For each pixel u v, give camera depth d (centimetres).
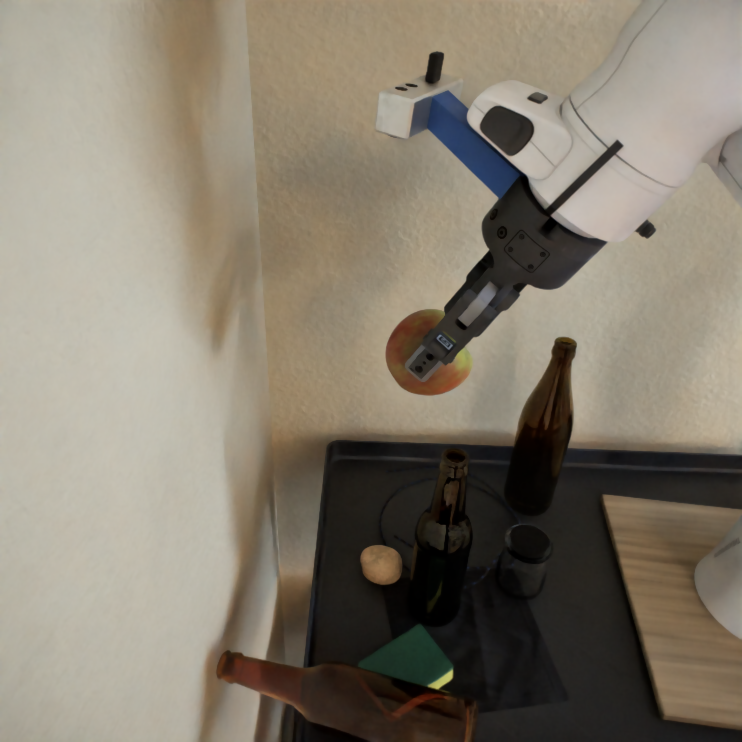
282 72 67.3
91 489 31.2
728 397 90.5
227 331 61.2
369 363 88.0
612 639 67.5
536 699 61.4
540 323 84.1
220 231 56.7
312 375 89.2
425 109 39.6
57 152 26.5
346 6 63.8
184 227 45.4
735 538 67.5
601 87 33.9
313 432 95.0
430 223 76.5
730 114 31.3
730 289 81.0
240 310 67.3
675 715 59.7
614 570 75.4
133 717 38.5
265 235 77.6
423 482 87.2
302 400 91.7
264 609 94.7
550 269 40.0
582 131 34.4
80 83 28.3
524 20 64.3
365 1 63.5
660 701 60.8
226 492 63.7
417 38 65.3
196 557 52.5
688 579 73.3
